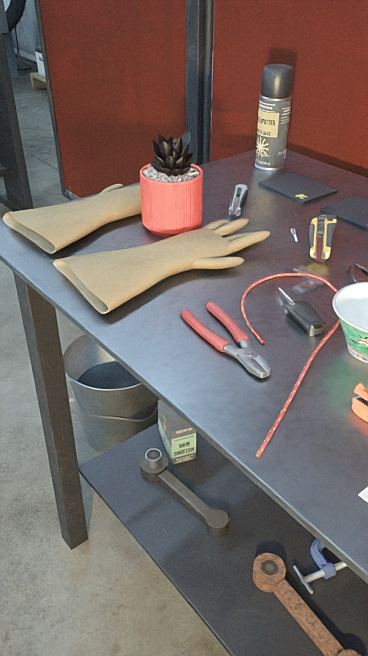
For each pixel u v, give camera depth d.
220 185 1.239
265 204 1.162
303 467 0.612
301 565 1.191
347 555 0.532
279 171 1.309
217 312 0.825
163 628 1.363
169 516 1.278
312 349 0.778
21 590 1.434
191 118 1.750
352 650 1.033
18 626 1.366
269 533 1.248
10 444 1.811
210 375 0.730
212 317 0.836
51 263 0.956
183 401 0.691
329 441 0.643
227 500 1.314
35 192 3.405
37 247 1.000
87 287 0.842
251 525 1.263
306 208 1.148
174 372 0.734
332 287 0.899
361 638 1.080
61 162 2.554
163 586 1.443
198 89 1.687
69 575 1.465
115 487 1.339
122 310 0.847
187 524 1.262
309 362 0.747
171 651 1.324
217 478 1.363
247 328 0.815
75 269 0.879
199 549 1.214
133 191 1.128
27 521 1.589
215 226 1.024
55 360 1.196
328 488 0.591
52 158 3.862
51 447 1.326
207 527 1.238
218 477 1.366
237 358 0.752
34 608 1.399
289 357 0.763
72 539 1.500
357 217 1.102
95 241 1.022
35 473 1.720
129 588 1.438
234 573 1.173
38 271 0.934
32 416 1.911
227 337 0.797
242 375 0.731
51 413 1.256
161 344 0.782
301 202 1.164
